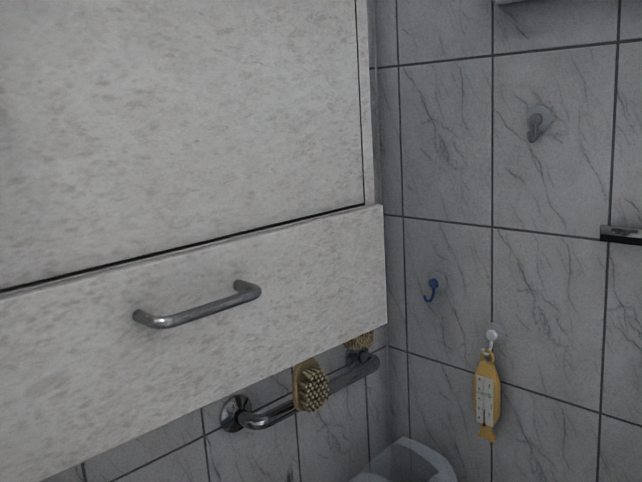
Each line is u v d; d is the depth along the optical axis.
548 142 0.994
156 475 0.976
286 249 0.567
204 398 0.522
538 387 1.100
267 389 1.121
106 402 0.458
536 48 0.977
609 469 1.032
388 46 1.188
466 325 1.188
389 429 1.402
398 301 1.305
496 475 1.209
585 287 0.998
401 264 1.278
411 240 1.245
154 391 0.486
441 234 1.187
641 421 0.976
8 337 0.403
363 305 0.655
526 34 0.984
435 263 1.212
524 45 0.991
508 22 1.002
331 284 0.616
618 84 0.899
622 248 0.943
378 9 1.188
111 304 0.452
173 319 0.447
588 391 1.031
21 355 0.411
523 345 1.104
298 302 0.586
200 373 0.516
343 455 1.298
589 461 1.056
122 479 0.933
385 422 1.388
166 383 0.493
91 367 0.447
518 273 1.082
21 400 0.414
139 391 0.477
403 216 1.249
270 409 1.055
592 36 0.912
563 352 1.050
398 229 1.264
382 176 1.266
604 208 0.950
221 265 0.517
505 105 1.035
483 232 1.118
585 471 1.065
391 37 1.179
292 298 0.580
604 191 0.945
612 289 0.967
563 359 1.053
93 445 0.455
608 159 0.931
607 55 0.902
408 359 1.318
